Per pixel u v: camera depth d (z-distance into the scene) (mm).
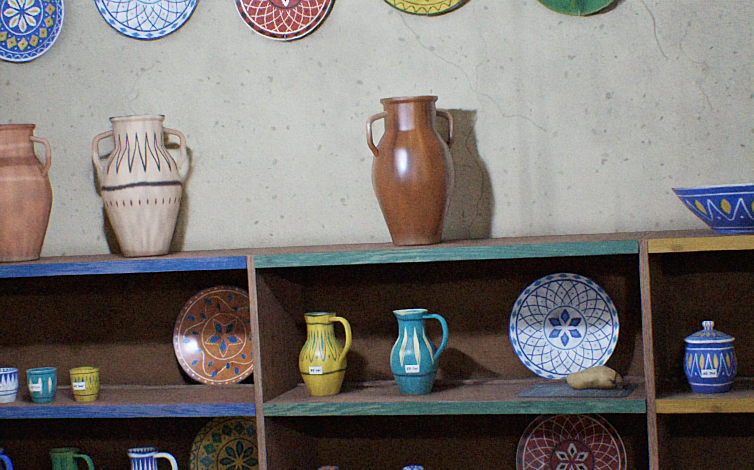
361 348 3589
